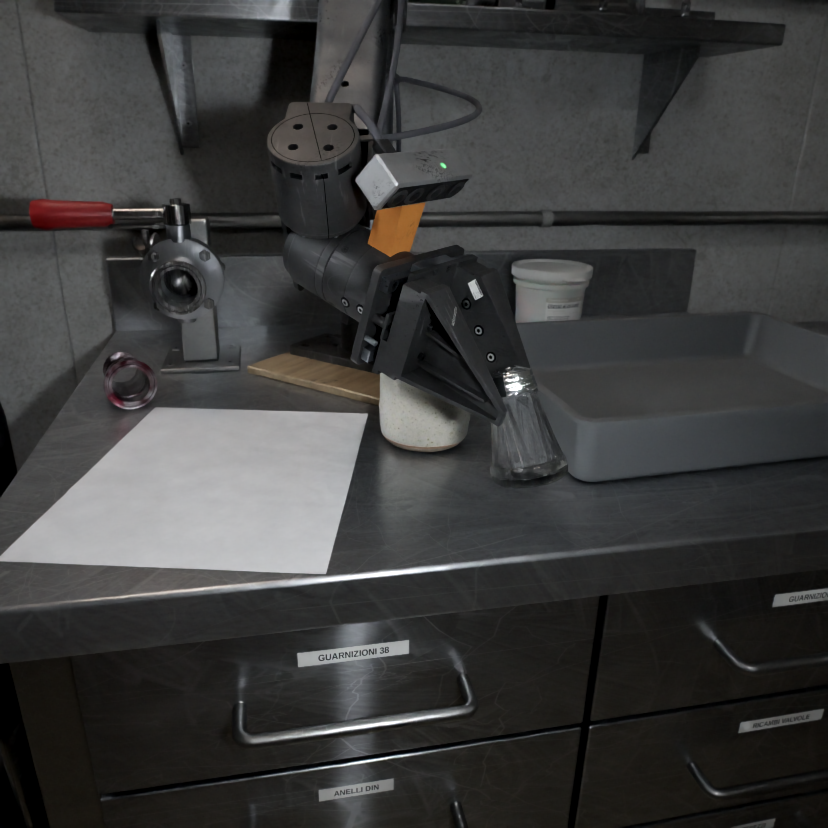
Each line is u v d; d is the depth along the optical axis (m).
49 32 0.879
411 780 0.551
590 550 0.487
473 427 0.685
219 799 0.520
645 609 0.534
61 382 1.037
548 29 0.835
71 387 1.043
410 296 0.451
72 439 0.644
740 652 0.572
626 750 0.588
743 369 0.859
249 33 0.881
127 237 0.984
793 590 0.559
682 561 0.505
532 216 1.061
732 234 1.165
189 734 0.493
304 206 0.467
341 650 0.491
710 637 0.559
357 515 0.525
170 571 0.454
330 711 0.510
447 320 0.450
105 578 0.446
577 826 0.611
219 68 0.931
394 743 0.533
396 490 0.562
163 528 0.502
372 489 0.563
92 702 0.467
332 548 0.482
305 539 0.492
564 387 0.786
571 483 0.579
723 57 1.056
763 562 0.521
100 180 0.951
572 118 1.045
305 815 0.542
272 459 0.610
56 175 0.938
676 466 0.590
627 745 0.586
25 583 0.439
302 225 0.481
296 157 0.446
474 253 1.050
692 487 0.575
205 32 0.877
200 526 0.505
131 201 0.968
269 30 0.852
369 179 0.441
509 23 0.824
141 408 0.717
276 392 0.768
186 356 0.841
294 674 0.492
